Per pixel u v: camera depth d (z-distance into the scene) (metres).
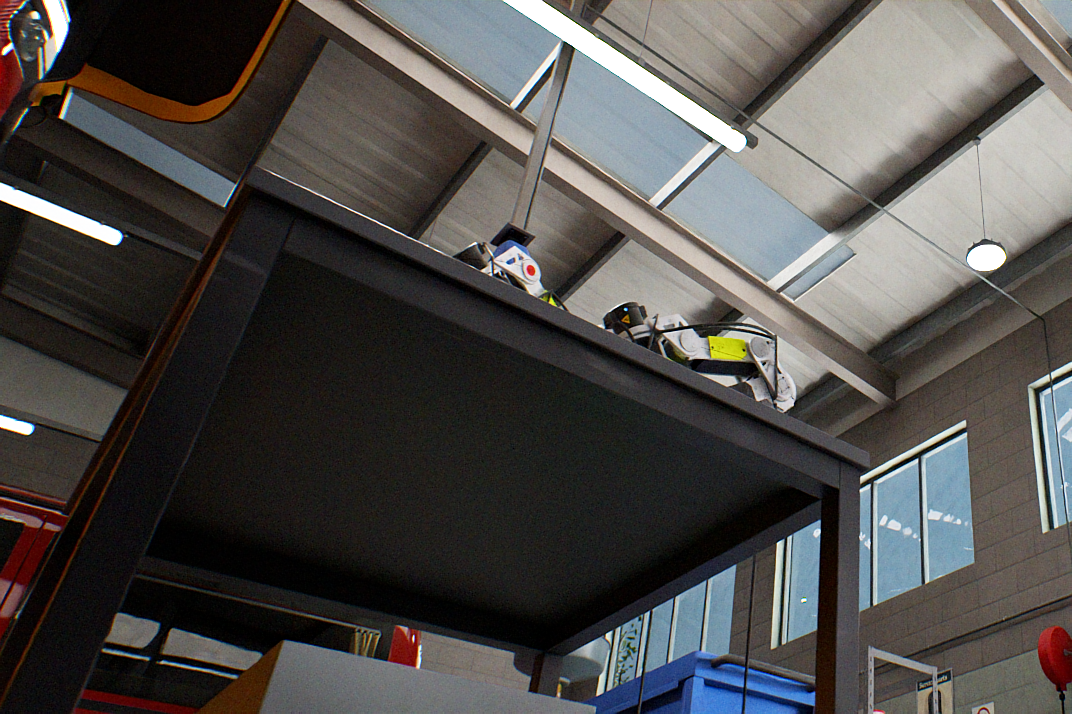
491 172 8.784
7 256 9.739
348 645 5.133
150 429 0.806
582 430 1.313
